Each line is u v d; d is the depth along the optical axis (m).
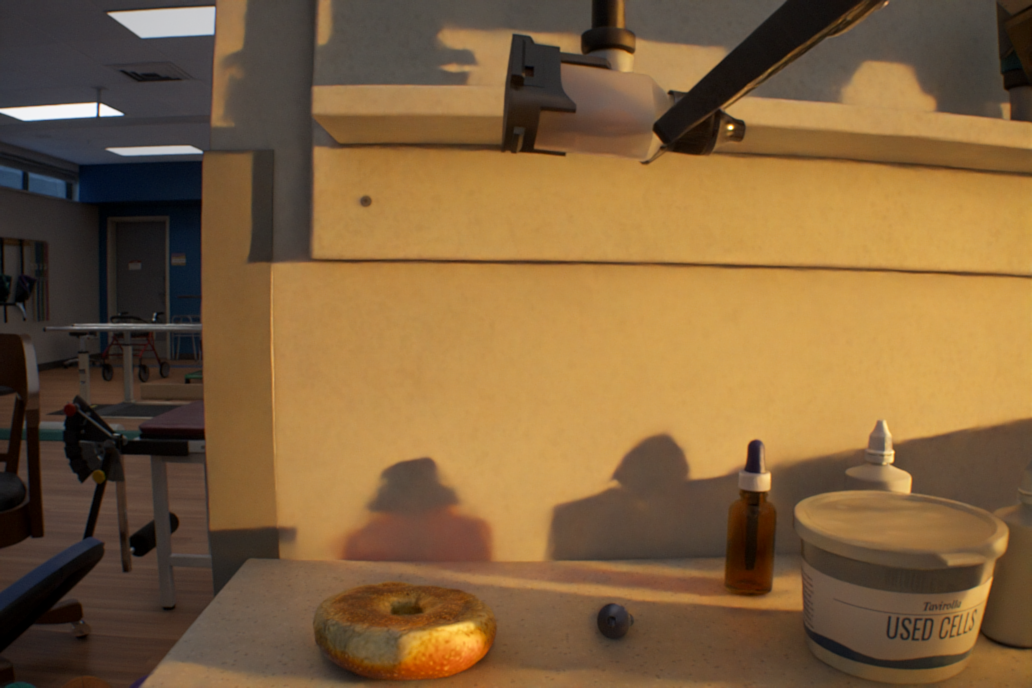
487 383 0.565
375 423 0.563
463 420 0.566
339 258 0.536
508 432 0.569
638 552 0.582
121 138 8.691
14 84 6.021
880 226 0.556
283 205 0.547
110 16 4.590
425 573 0.540
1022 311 0.588
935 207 0.558
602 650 0.423
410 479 0.567
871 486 0.513
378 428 0.563
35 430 1.922
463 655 0.377
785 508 0.587
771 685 0.379
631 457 0.576
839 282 0.576
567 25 0.531
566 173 0.539
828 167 0.550
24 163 9.136
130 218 11.140
